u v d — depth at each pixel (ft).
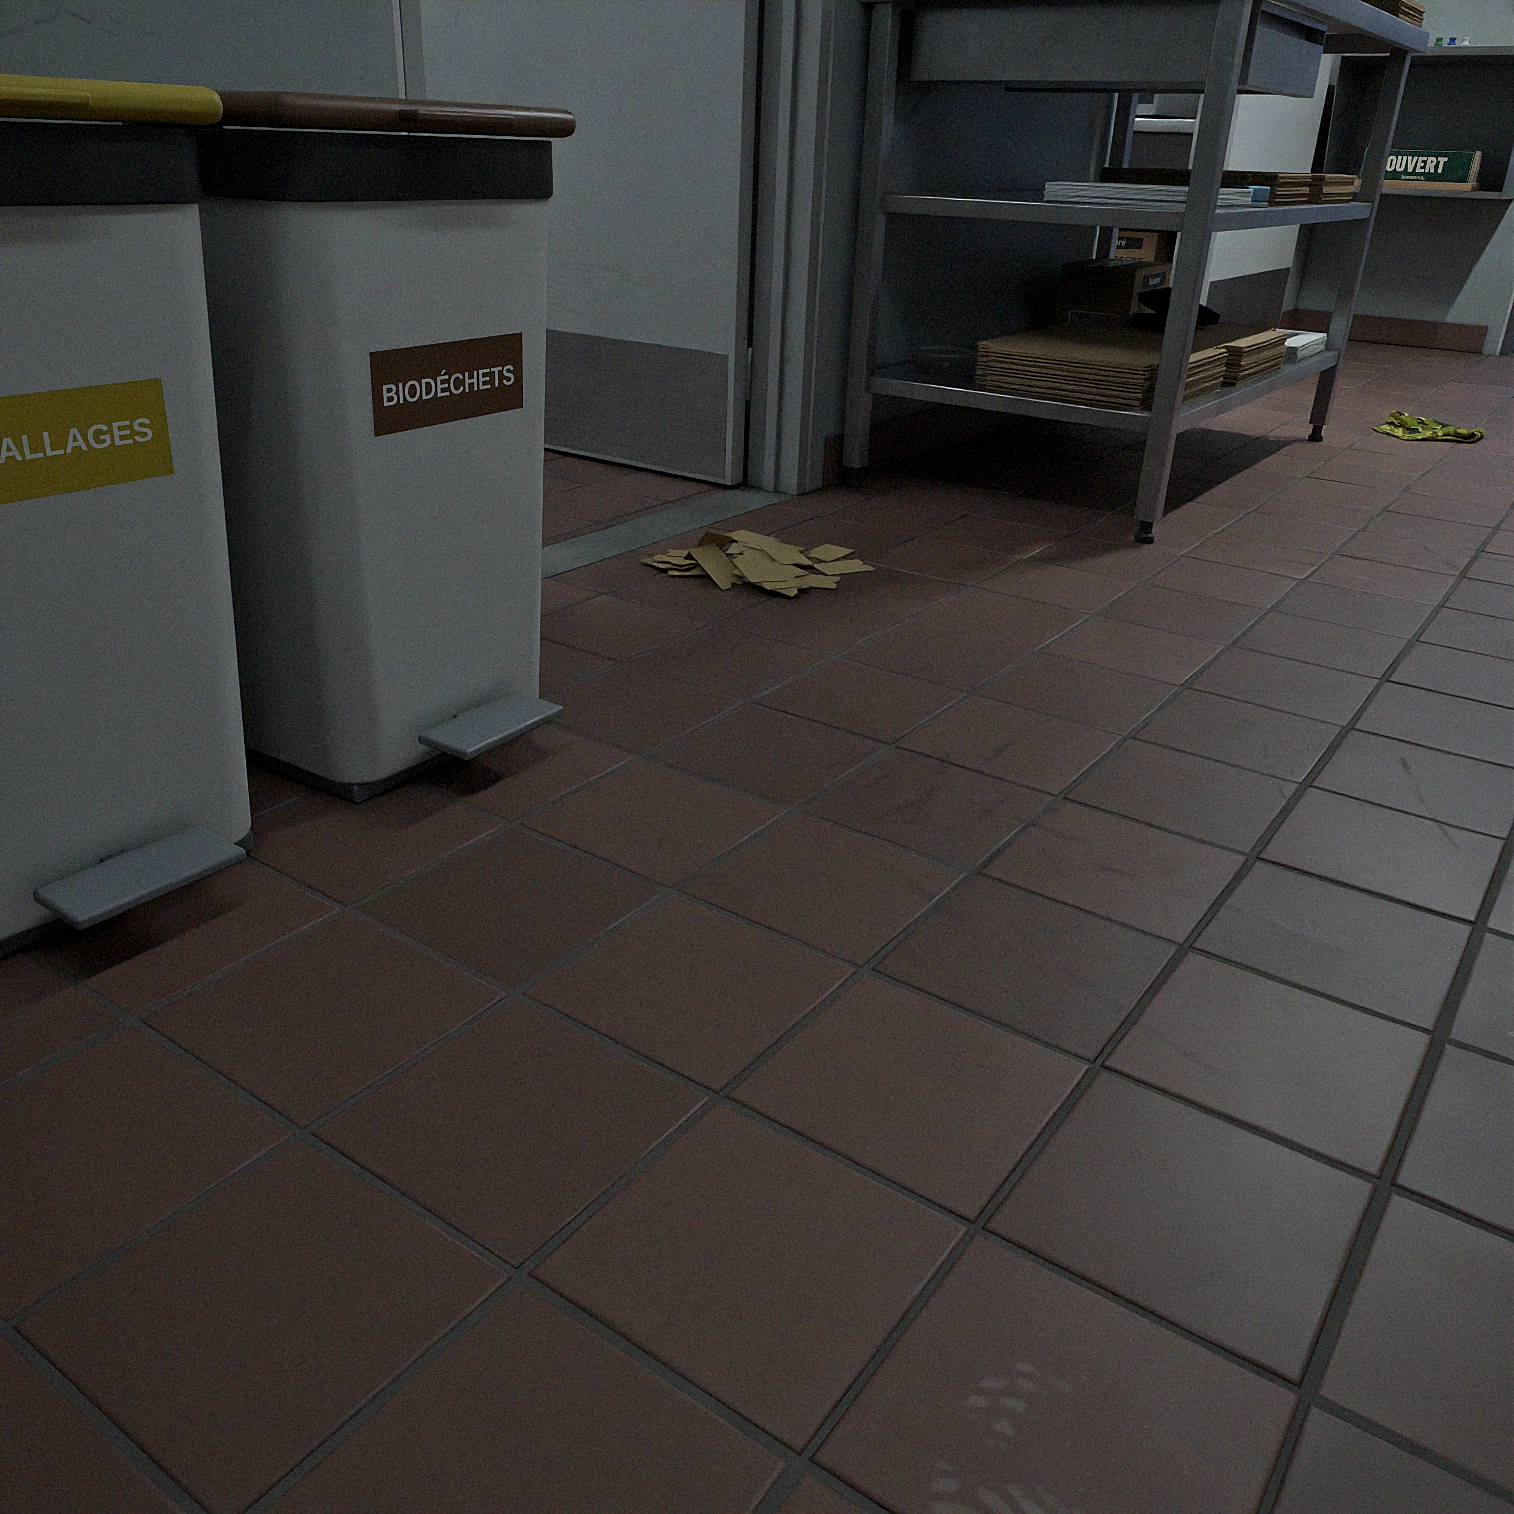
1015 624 6.270
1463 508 8.716
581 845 4.168
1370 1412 2.368
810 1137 2.974
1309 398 12.625
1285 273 15.749
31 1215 2.686
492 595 4.550
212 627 3.645
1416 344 16.520
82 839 3.530
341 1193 2.767
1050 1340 2.484
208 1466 2.194
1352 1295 2.614
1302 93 7.573
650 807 4.421
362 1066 3.146
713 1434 2.282
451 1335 2.457
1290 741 5.105
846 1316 2.519
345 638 4.085
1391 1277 2.656
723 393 8.287
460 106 3.767
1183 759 4.920
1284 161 14.477
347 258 3.627
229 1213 2.707
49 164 2.921
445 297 3.967
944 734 5.052
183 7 4.406
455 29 8.568
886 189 7.946
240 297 3.687
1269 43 6.863
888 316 8.750
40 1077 3.074
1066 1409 2.348
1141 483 7.530
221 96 3.407
